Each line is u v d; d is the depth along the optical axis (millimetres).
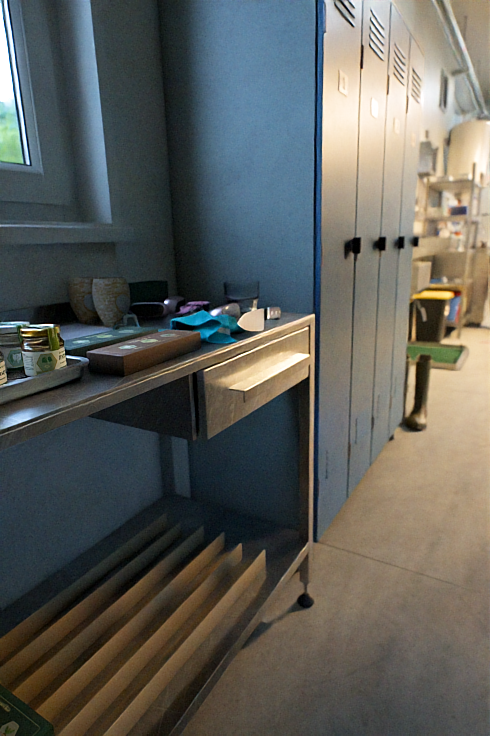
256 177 1286
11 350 628
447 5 3830
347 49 1255
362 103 1403
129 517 1453
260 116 1239
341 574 1493
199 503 1519
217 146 1324
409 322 4824
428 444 2413
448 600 1372
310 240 1251
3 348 625
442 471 2130
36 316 1073
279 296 1338
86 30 1152
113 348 695
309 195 1223
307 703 1079
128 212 1312
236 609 1074
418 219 4542
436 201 5401
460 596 1386
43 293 1107
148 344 716
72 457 1235
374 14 1399
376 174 1602
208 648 972
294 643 1242
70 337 954
